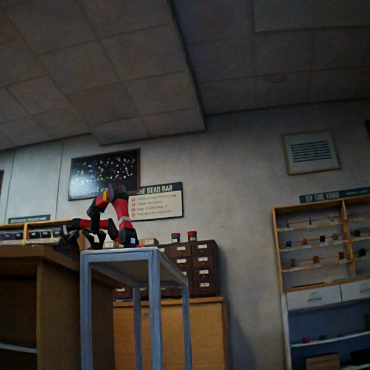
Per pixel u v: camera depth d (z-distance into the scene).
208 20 3.087
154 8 2.682
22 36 2.779
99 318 1.888
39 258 1.434
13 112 4.109
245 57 3.553
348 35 3.217
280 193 3.919
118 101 3.776
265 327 3.397
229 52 3.482
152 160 4.358
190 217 3.998
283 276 3.553
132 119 4.095
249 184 4.025
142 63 3.269
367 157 3.884
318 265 3.357
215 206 3.997
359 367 2.620
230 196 4.010
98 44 2.999
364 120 4.068
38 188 4.510
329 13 2.978
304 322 3.330
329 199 3.587
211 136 4.343
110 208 4.211
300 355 3.202
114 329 3.172
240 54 3.511
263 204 3.907
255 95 4.133
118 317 3.213
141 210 4.117
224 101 4.222
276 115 4.301
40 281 1.392
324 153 3.986
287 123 4.234
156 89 3.637
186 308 2.244
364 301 3.280
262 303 3.500
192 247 3.624
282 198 3.893
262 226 3.815
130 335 3.127
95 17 2.710
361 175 3.818
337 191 3.602
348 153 3.947
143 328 3.135
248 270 3.661
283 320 3.301
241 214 3.909
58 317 1.471
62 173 4.526
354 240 3.377
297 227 3.546
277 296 3.500
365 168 3.839
